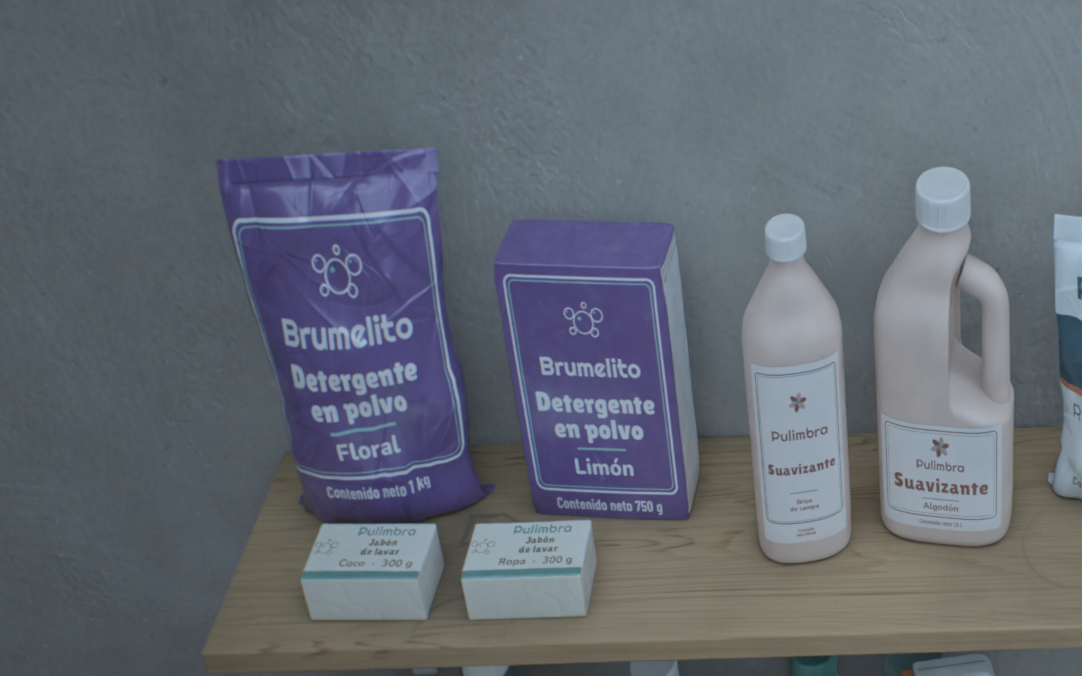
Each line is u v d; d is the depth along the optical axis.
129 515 1.509
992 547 1.353
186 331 1.410
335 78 1.293
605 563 1.353
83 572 1.542
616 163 1.333
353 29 1.273
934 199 1.212
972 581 1.326
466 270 1.383
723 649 1.296
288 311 1.287
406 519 1.387
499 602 1.301
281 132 1.317
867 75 1.295
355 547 1.317
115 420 1.456
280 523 1.401
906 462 1.317
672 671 1.431
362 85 1.296
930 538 1.351
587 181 1.341
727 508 1.397
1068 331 1.309
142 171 1.334
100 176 1.336
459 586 1.339
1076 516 1.377
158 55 1.283
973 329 1.414
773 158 1.331
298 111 1.308
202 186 1.342
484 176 1.339
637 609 1.314
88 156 1.326
